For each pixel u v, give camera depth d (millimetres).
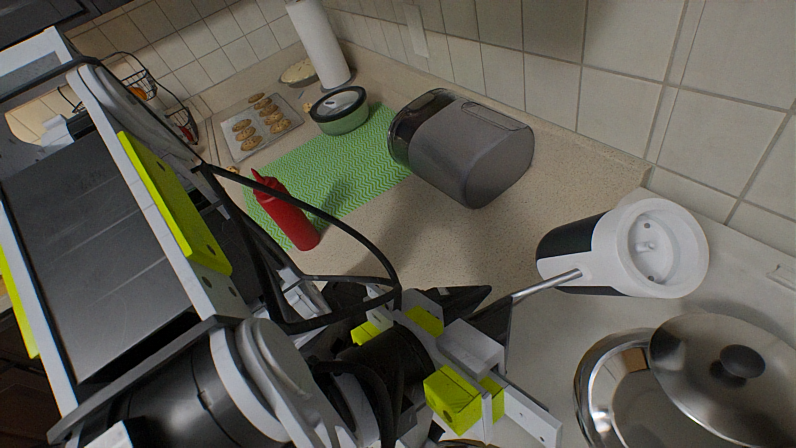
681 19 334
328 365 208
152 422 115
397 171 781
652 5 348
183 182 276
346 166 869
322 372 209
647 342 404
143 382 130
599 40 418
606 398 396
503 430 386
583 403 378
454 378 203
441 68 786
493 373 219
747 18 292
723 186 385
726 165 370
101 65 191
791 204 338
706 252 243
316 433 126
